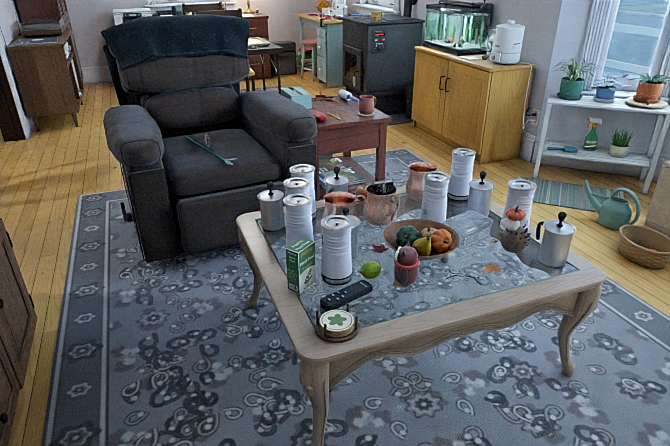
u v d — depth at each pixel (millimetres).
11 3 4803
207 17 2784
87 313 2194
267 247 1814
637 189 3318
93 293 2325
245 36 2891
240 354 1959
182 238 2396
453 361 1915
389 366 1895
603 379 1827
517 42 3417
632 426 1644
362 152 3991
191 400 1757
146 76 2693
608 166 3553
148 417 1694
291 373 1867
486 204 1965
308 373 1342
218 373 1870
